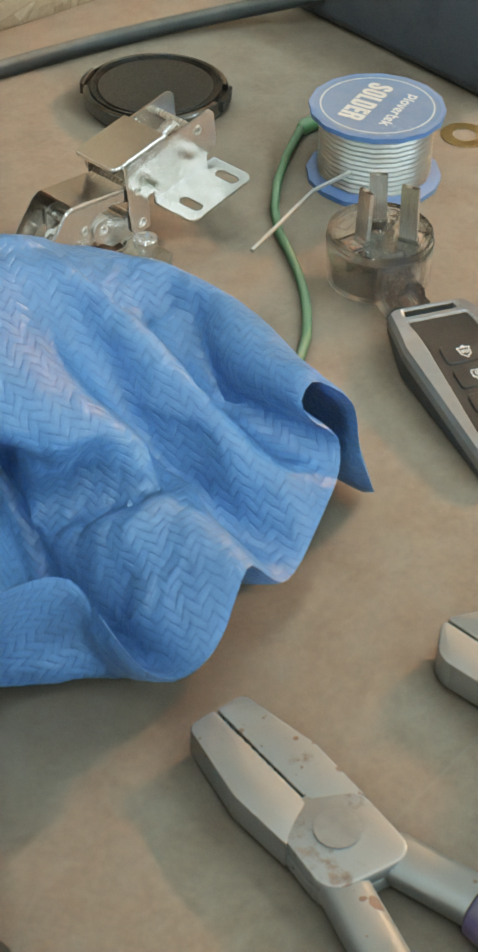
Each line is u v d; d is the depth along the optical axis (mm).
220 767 345
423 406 479
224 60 689
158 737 366
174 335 435
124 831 341
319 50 697
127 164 529
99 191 531
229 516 401
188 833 340
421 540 427
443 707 373
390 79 607
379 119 579
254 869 331
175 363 409
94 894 325
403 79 607
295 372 399
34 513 407
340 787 339
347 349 506
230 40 707
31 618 361
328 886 315
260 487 398
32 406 392
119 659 357
